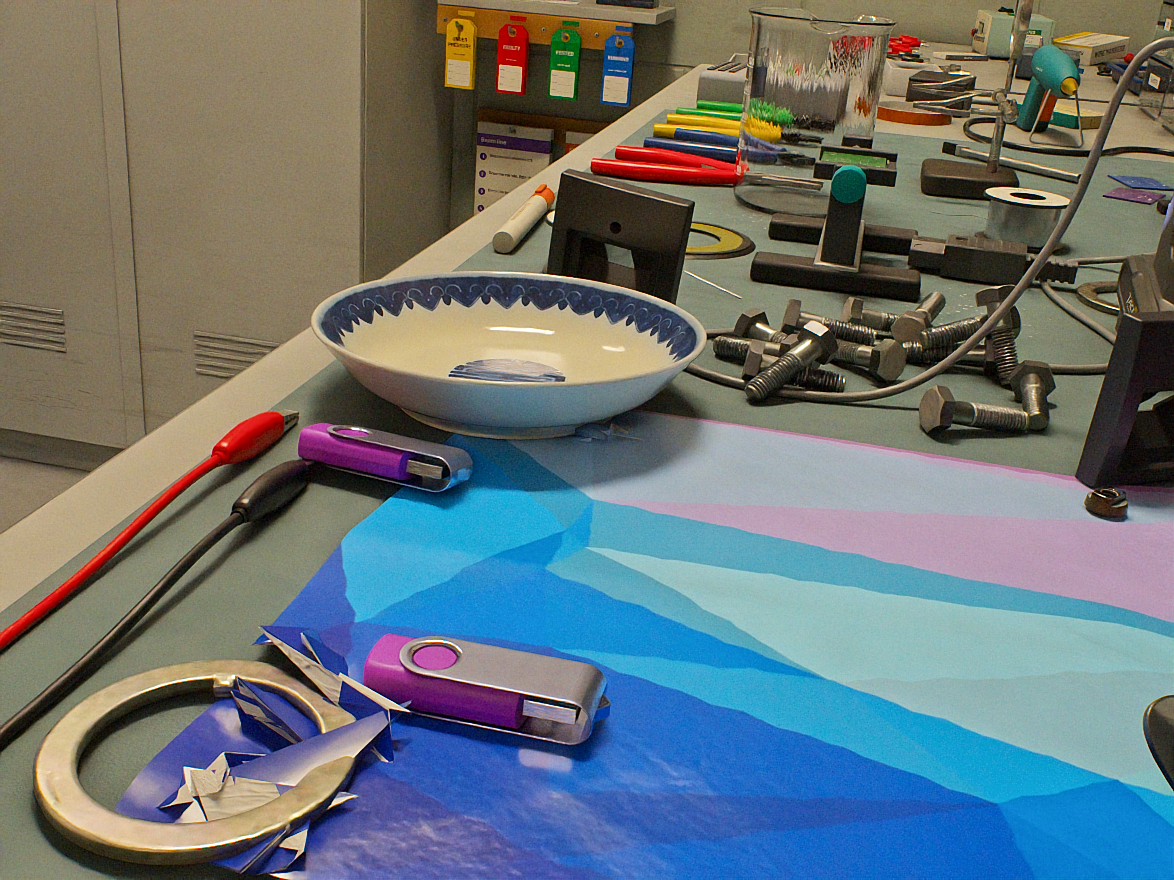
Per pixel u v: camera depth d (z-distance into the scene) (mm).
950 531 418
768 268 687
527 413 433
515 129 2448
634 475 440
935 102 906
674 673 328
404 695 299
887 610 365
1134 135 1343
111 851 250
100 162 2208
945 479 457
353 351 489
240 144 2137
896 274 680
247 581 358
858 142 760
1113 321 669
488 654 307
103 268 2282
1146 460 471
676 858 264
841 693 325
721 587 369
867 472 458
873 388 545
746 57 1641
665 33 2383
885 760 300
